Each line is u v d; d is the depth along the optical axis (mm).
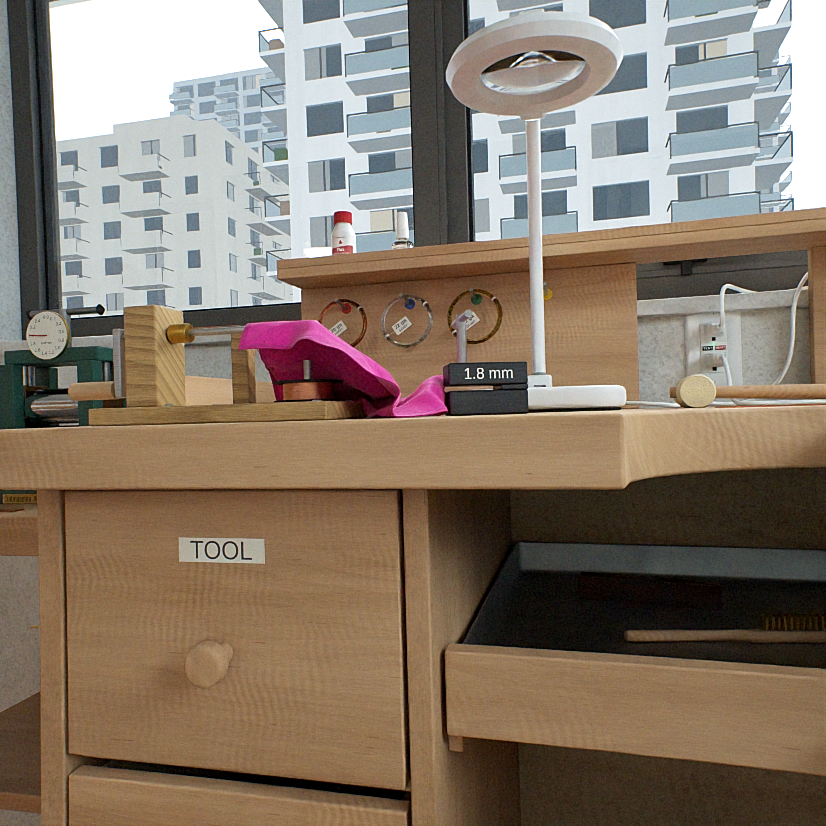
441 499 499
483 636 602
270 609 485
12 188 1270
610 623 689
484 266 914
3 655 1231
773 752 422
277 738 484
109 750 519
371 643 466
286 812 482
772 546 857
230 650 491
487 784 666
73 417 922
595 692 448
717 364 900
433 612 463
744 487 865
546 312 947
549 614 723
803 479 848
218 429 456
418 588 457
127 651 515
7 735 931
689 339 933
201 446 459
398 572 461
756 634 623
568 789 922
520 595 799
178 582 504
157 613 508
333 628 473
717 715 430
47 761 533
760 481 860
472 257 891
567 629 673
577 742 451
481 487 412
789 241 832
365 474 430
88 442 481
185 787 503
